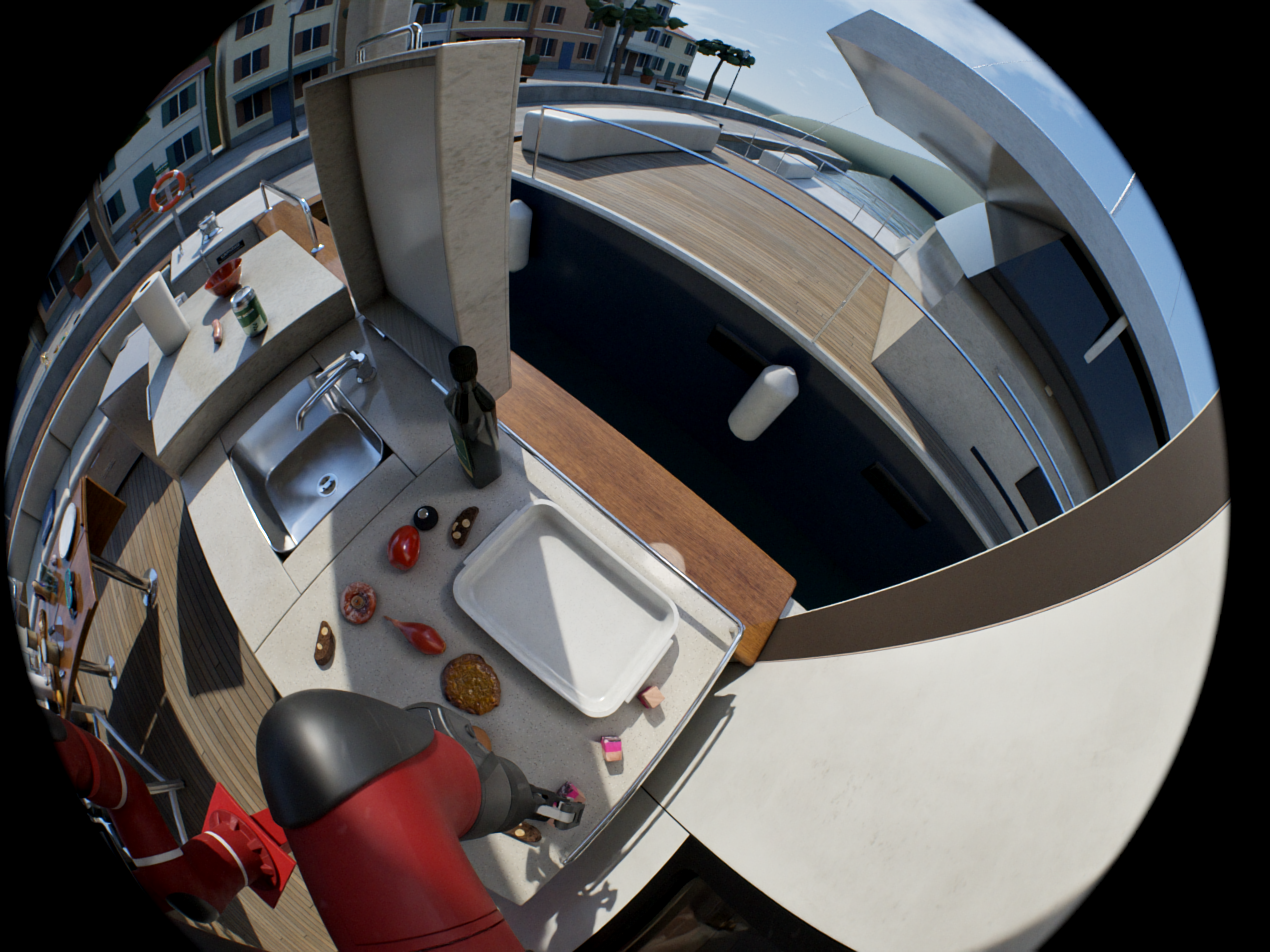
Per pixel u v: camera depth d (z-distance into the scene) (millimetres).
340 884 60
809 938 143
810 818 293
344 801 90
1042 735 119
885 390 1843
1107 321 530
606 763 497
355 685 453
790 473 2560
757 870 278
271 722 98
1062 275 667
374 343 697
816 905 178
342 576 512
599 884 449
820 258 2474
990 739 172
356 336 695
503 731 486
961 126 630
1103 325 570
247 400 562
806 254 2414
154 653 758
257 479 623
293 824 71
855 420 1883
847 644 495
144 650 724
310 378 637
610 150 2443
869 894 148
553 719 510
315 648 444
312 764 92
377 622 502
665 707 551
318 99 213
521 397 837
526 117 1995
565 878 531
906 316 1792
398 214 464
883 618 455
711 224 2184
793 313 1889
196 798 548
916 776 221
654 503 804
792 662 600
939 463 1736
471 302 440
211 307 524
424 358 679
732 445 2808
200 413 449
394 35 126
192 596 981
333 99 236
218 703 855
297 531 646
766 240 2306
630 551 644
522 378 859
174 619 891
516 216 2079
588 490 782
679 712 552
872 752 299
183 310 495
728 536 812
